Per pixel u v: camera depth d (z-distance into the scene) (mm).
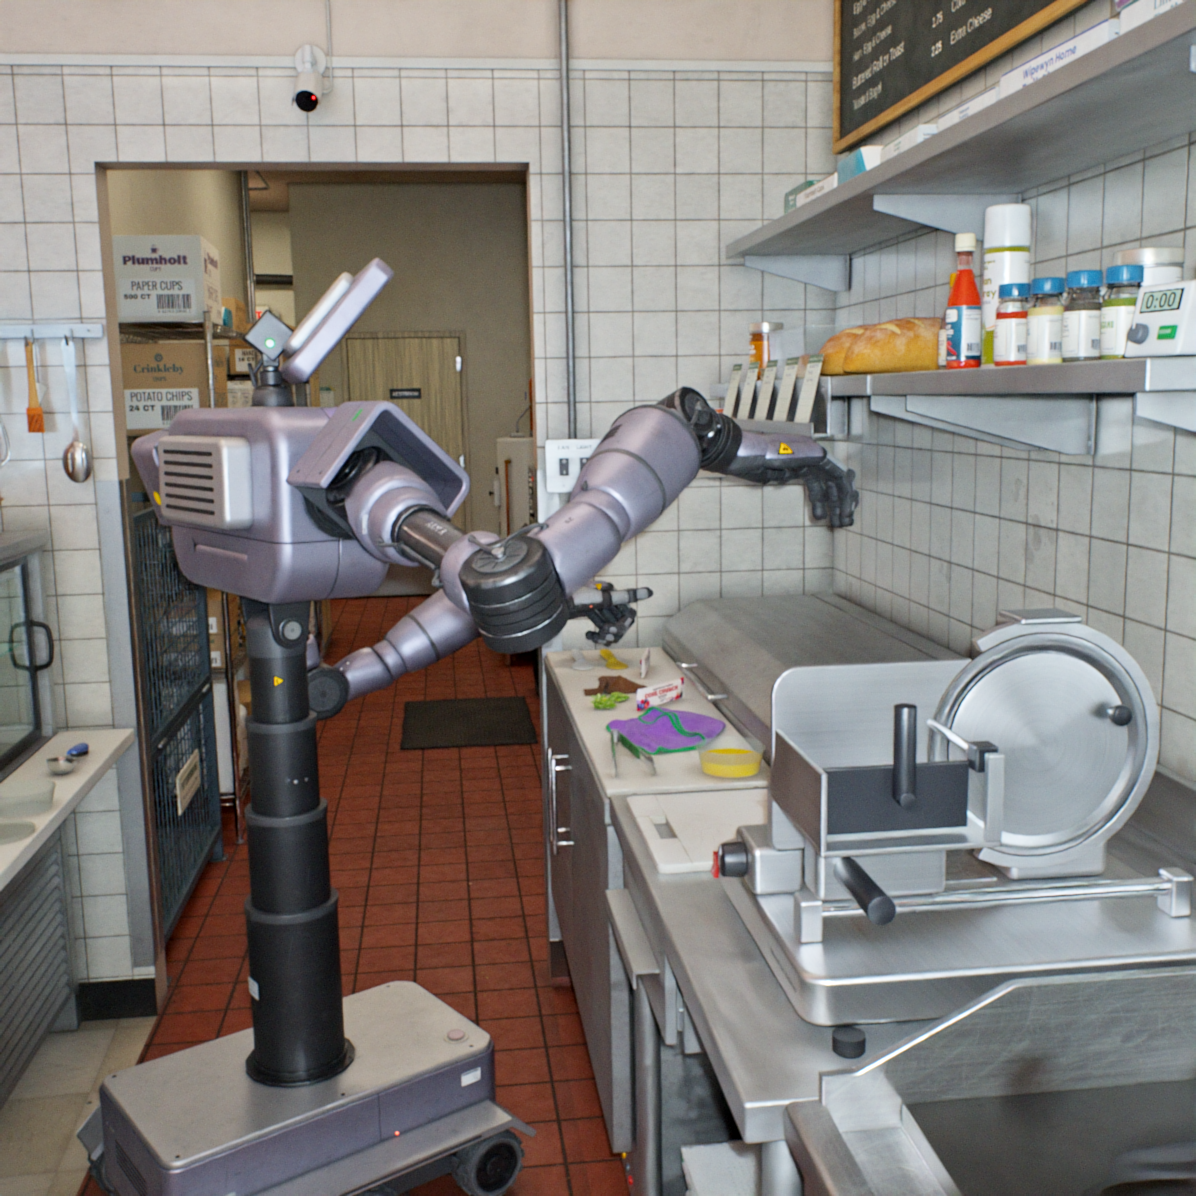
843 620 2885
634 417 1809
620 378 3147
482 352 9915
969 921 1350
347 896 3999
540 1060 2985
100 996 3220
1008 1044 1102
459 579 1591
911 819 1234
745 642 2682
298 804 2327
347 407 2022
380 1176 2263
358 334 9780
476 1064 2480
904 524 2763
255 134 2965
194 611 4080
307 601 2289
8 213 2928
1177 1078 1127
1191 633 1716
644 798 1972
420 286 9787
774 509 3242
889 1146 1074
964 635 2466
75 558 3058
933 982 1237
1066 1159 1014
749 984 1369
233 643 4614
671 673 2915
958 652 2498
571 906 2734
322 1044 2387
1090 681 1403
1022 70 1702
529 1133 2461
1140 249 1565
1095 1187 977
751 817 1873
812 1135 1047
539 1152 2621
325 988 2380
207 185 6954
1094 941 1295
